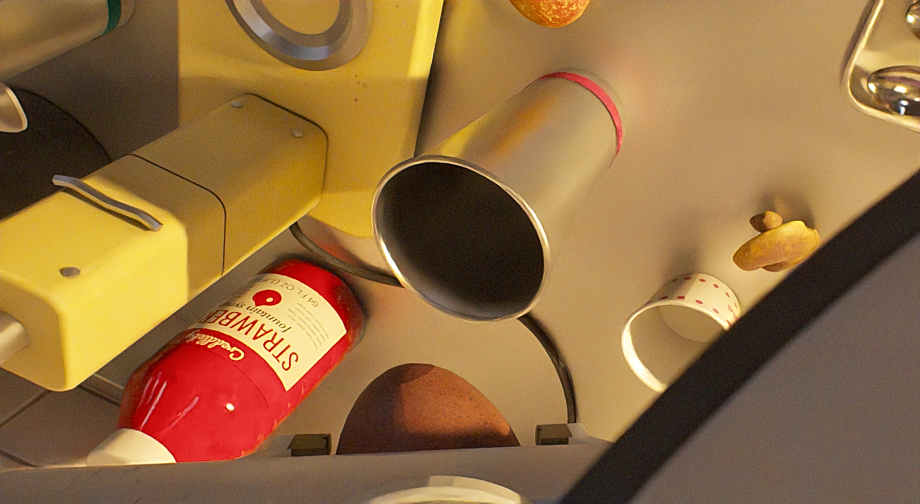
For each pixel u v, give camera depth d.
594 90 0.511
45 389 0.742
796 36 0.482
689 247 0.581
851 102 0.478
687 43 0.503
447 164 0.474
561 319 0.655
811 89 0.495
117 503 0.172
